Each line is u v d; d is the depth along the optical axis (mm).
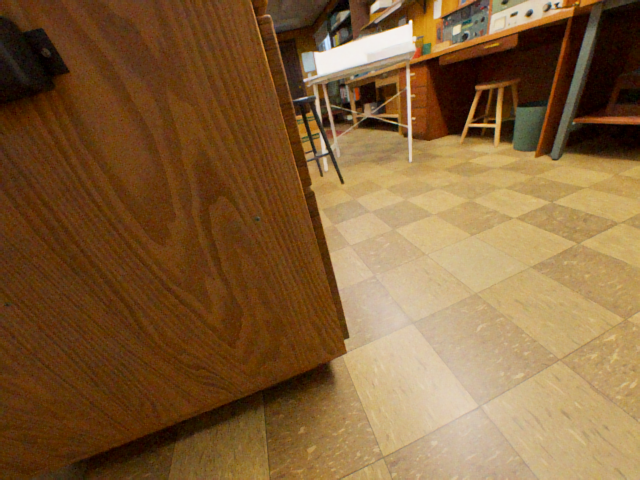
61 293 265
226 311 351
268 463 438
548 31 1252
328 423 476
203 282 316
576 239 743
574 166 1168
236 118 237
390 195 1370
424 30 2513
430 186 1353
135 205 246
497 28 1575
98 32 177
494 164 1419
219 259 307
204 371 400
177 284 306
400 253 901
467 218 995
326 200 1523
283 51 5479
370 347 603
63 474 486
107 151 217
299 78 5852
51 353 298
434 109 2097
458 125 2249
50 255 243
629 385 403
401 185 1459
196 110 223
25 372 299
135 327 318
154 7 180
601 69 1187
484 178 1284
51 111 191
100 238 251
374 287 782
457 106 2149
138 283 289
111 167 224
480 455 380
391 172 1703
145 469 468
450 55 1656
